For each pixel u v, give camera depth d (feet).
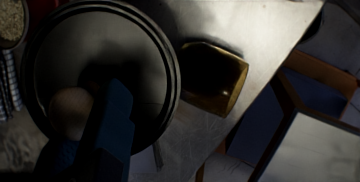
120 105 0.456
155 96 0.670
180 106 1.307
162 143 1.407
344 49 3.511
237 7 1.086
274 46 1.123
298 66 3.270
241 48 1.151
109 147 0.352
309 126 1.119
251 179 1.385
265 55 1.145
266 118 3.266
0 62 1.226
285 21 1.072
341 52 3.538
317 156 1.171
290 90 1.361
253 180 1.351
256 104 3.217
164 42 0.637
